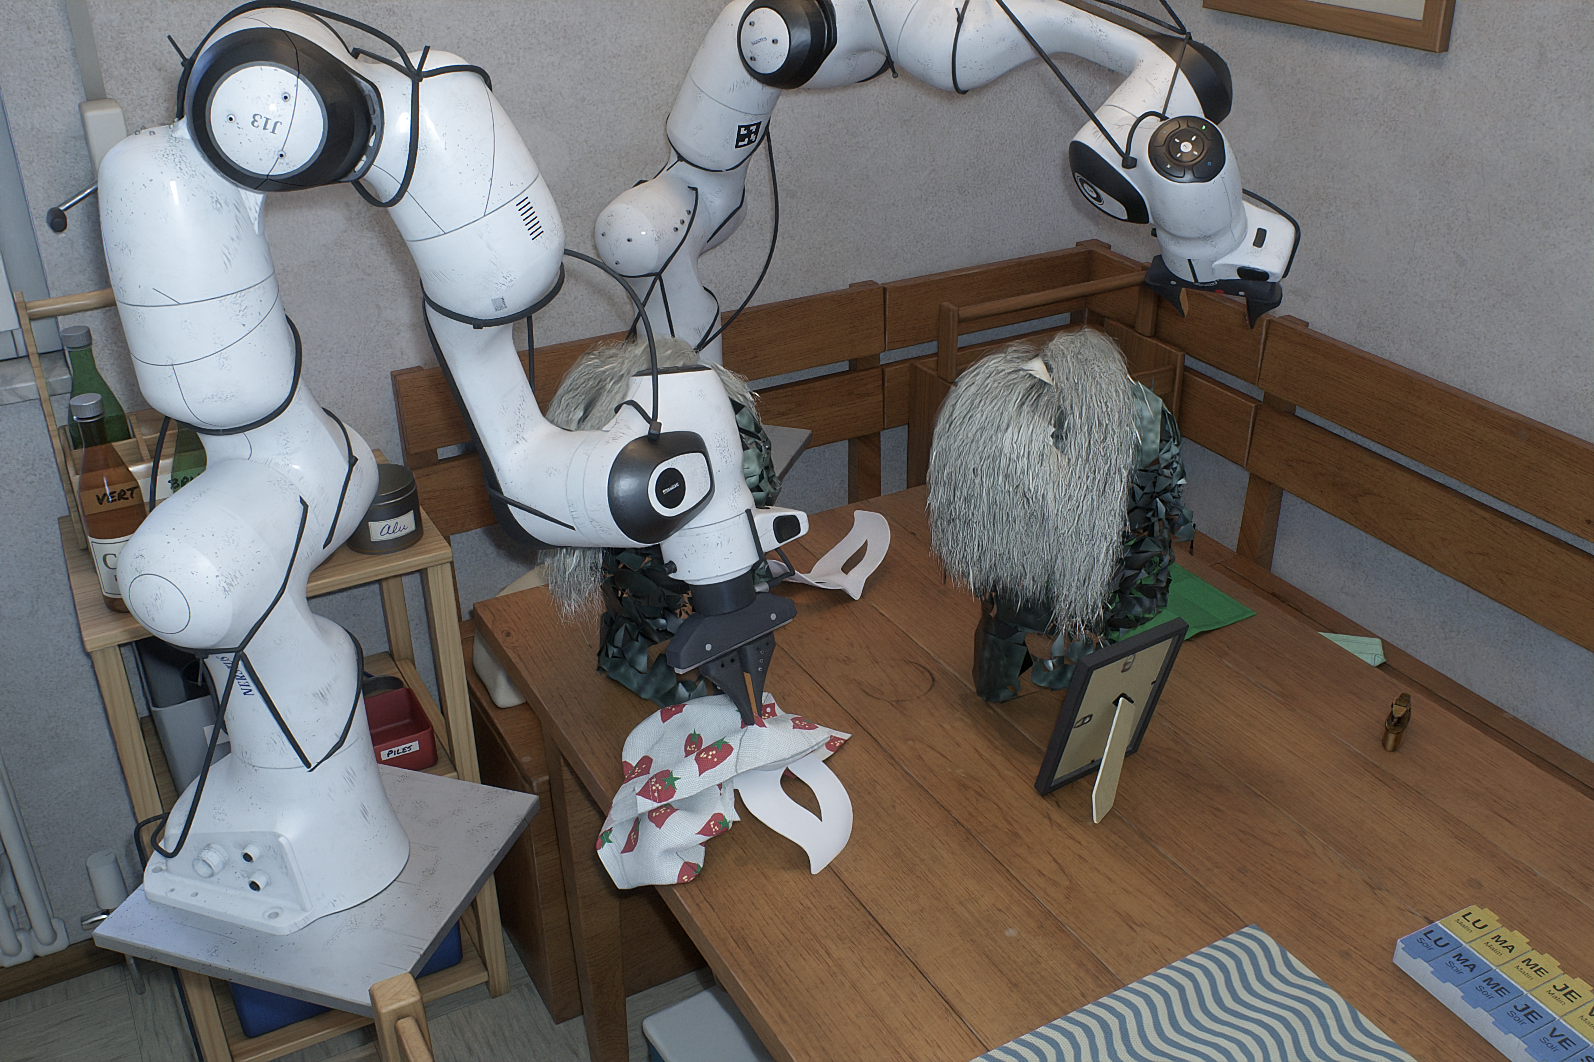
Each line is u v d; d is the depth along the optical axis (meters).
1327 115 2.093
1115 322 2.501
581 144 2.076
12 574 1.930
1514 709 2.047
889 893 1.270
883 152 2.324
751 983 1.178
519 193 1.037
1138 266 2.449
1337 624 2.202
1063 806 1.372
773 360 2.316
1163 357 2.409
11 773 2.037
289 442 1.106
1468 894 1.258
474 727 2.123
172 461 1.771
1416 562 2.142
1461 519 1.992
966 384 1.417
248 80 0.903
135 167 0.968
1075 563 1.350
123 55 1.748
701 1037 1.768
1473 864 1.292
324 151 0.937
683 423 1.203
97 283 1.838
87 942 2.192
